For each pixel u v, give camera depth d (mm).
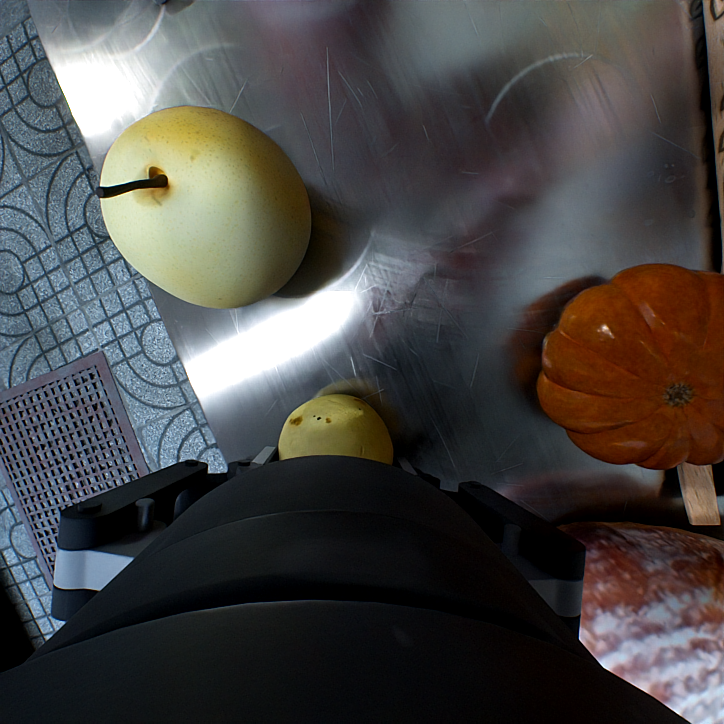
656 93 168
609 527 174
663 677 125
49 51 212
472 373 196
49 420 1209
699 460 140
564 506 197
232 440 224
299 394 213
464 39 178
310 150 196
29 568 1310
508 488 201
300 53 190
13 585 1333
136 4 201
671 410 133
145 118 131
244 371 217
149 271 142
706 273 135
